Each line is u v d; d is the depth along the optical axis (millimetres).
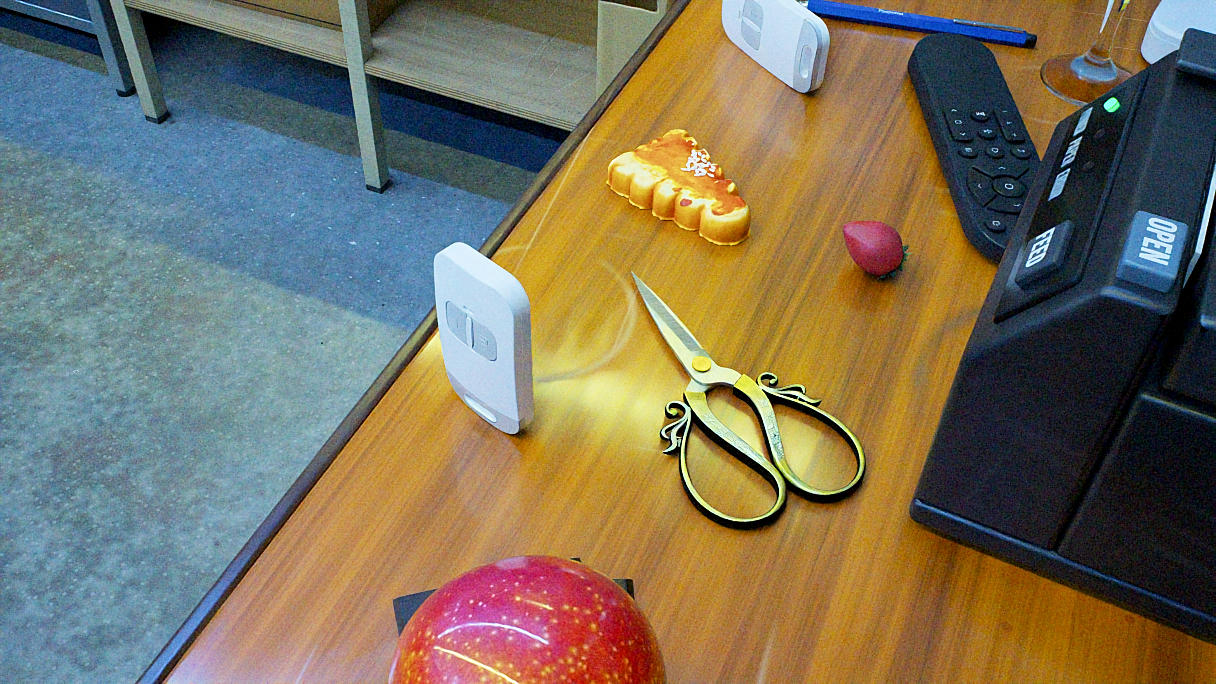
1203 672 387
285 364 1696
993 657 389
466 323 416
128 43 1976
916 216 547
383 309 1780
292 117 2113
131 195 1950
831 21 664
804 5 664
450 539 416
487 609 295
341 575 404
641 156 550
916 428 457
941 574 411
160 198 1947
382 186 1963
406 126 2103
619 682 293
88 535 1484
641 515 425
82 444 1585
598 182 558
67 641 1381
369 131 1879
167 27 2310
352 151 2048
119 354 1701
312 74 2209
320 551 411
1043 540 395
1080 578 399
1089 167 384
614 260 520
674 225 537
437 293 424
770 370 476
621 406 461
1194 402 337
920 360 482
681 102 605
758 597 403
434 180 1998
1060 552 395
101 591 1429
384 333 1745
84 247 1858
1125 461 357
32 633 1386
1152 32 630
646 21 1561
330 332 1743
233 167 2009
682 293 506
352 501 426
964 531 410
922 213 548
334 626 390
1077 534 386
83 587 1432
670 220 540
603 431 452
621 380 470
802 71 604
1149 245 326
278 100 2148
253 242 1877
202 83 2180
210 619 394
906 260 508
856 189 559
